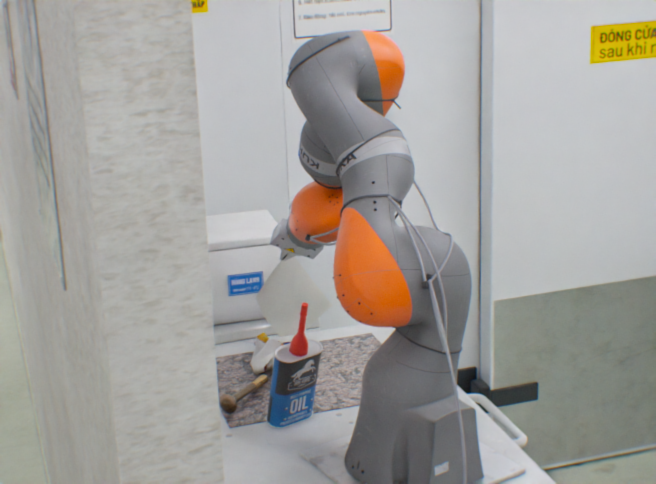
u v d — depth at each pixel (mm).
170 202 1303
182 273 1331
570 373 3795
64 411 2405
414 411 2094
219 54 3261
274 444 2323
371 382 2130
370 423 2142
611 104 3562
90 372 1615
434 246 2055
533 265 3640
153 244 1311
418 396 2096
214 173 3353
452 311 2083
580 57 3486
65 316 1981
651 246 3751
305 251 2724
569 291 3705
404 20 3393
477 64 3500
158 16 1241
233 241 2973
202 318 1353
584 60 3492
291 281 2885
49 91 1679
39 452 4144
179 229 1315
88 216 1348
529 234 3605
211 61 3259
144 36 1243
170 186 1298
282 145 3390
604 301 3756
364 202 2088
